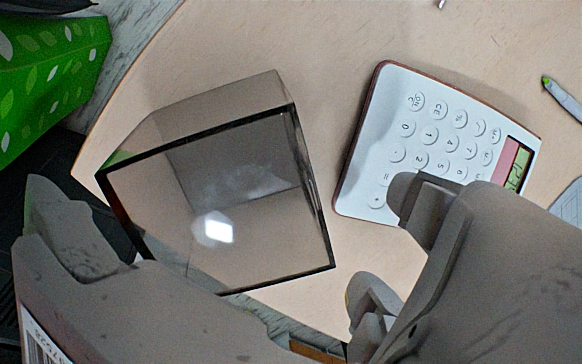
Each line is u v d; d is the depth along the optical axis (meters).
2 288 0.388
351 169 0.189
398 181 0.142
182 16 0.144
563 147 0.211
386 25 0.156
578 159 0.222
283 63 0.164
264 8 0.148
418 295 0.058
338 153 0.194
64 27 0.579
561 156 0.217
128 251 0.693
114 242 0.694
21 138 0.534
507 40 0.159
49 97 0.627
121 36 0.924
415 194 0.127
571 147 0.213
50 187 0.055
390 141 0.180
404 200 0.131
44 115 0.641
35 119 0.586
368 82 0.173
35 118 0.584
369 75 0.171
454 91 0.162
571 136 0.206
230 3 0.144
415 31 0.158
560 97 0.174
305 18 0.152
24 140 0.557
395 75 0.161
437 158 0.183
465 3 0.146
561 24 0.152
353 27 0.156
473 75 0.173
